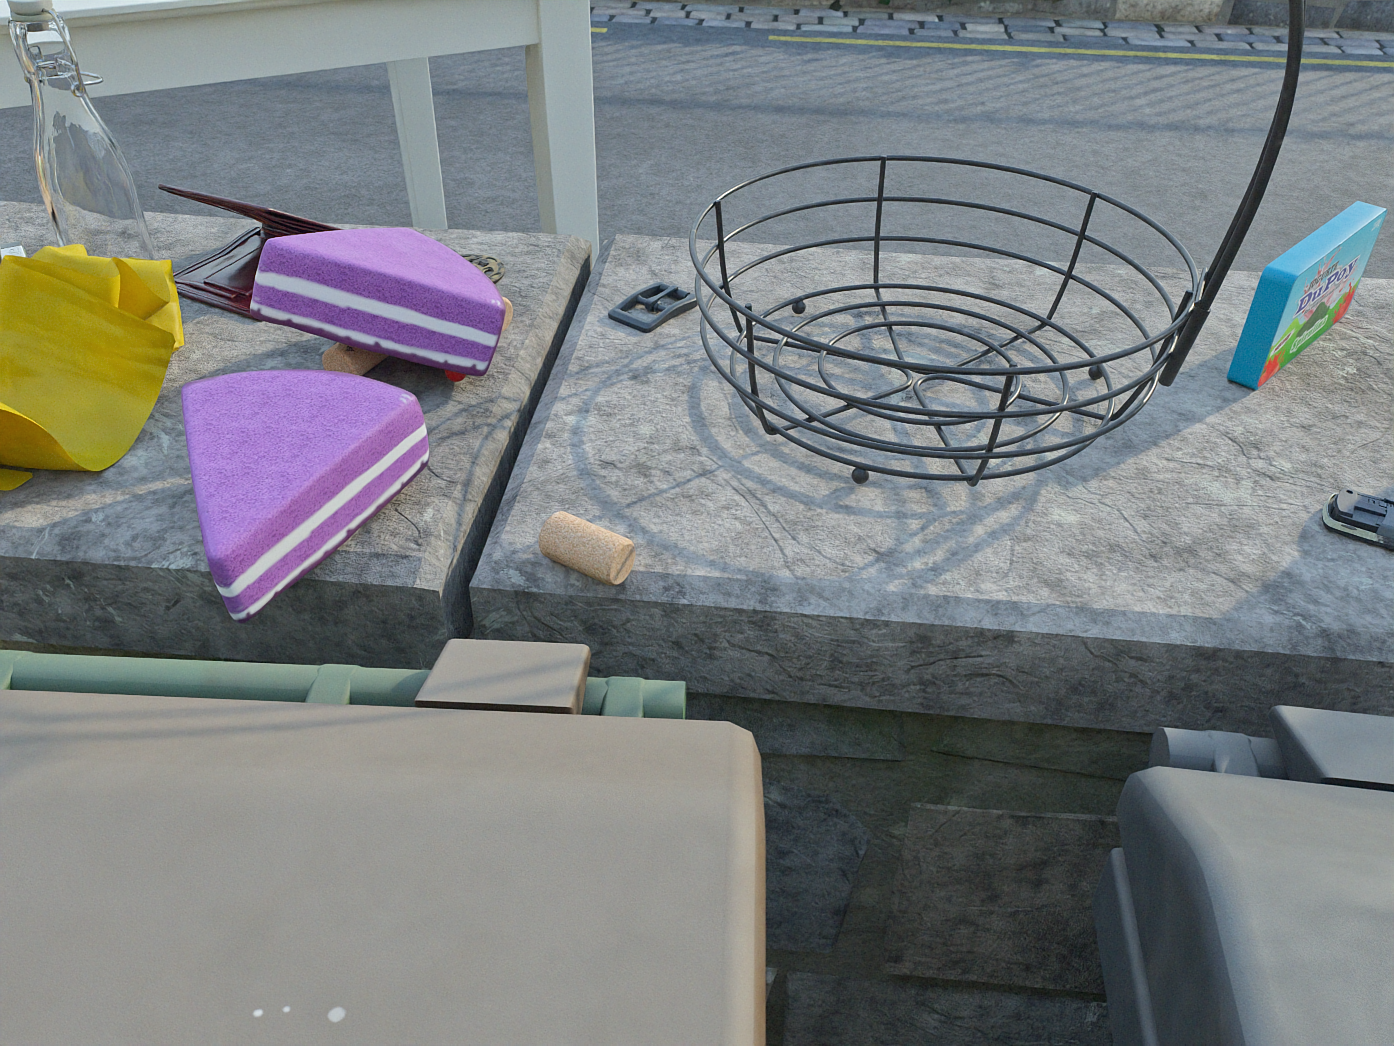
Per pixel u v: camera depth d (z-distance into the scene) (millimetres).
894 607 568
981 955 750
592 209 1995
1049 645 566
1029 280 844
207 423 576
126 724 395
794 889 730
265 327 771
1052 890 707
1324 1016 299
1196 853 345
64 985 300
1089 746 623
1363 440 683
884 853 705
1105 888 429
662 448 665
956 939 743
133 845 333
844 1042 832
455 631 614
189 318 779
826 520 614
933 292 826
